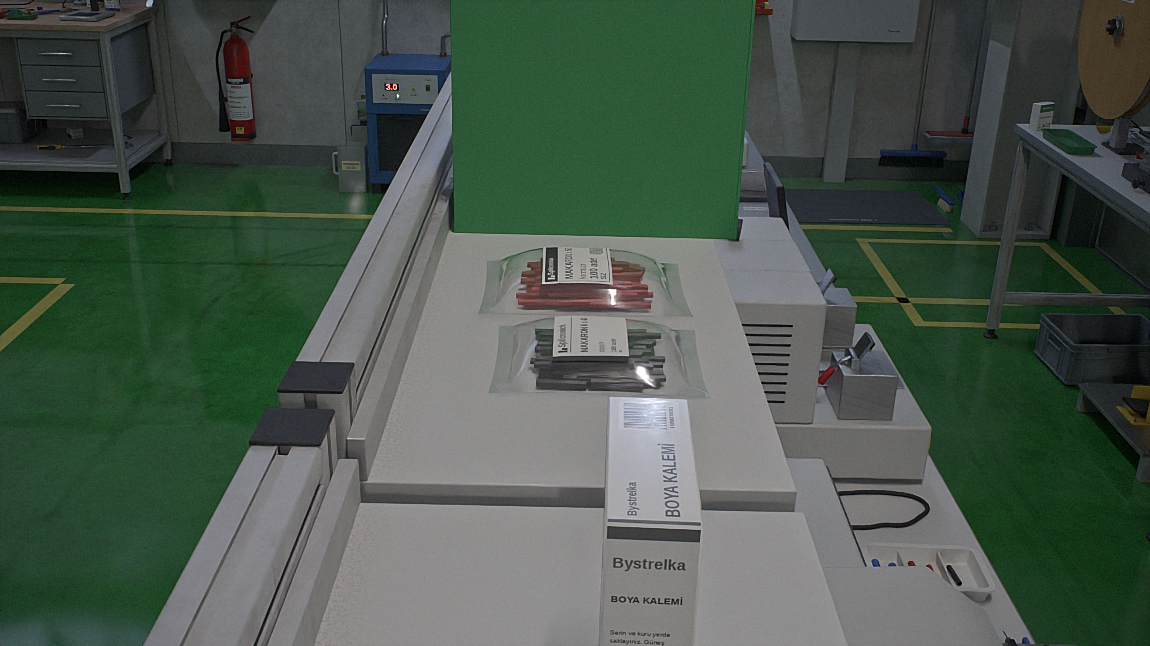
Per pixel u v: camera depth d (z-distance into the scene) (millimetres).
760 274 1831
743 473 729
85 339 4373
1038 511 3399
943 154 6568
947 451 3721
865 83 6478
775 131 6590
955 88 6487
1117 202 3467
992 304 4528
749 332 1747
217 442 3667
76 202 5939
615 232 1151
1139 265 5187
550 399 819
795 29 6211
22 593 2929
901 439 1820
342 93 6515
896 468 1841
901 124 6571
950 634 1042
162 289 4859
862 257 5432
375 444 736
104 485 3414
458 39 1077
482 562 634
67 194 6063
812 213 6035
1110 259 5484
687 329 940
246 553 535
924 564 1652
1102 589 3049
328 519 616
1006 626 1530
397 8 6326
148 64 6333
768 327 1744
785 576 629
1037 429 3875
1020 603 2985
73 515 3263
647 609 416
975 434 3832
